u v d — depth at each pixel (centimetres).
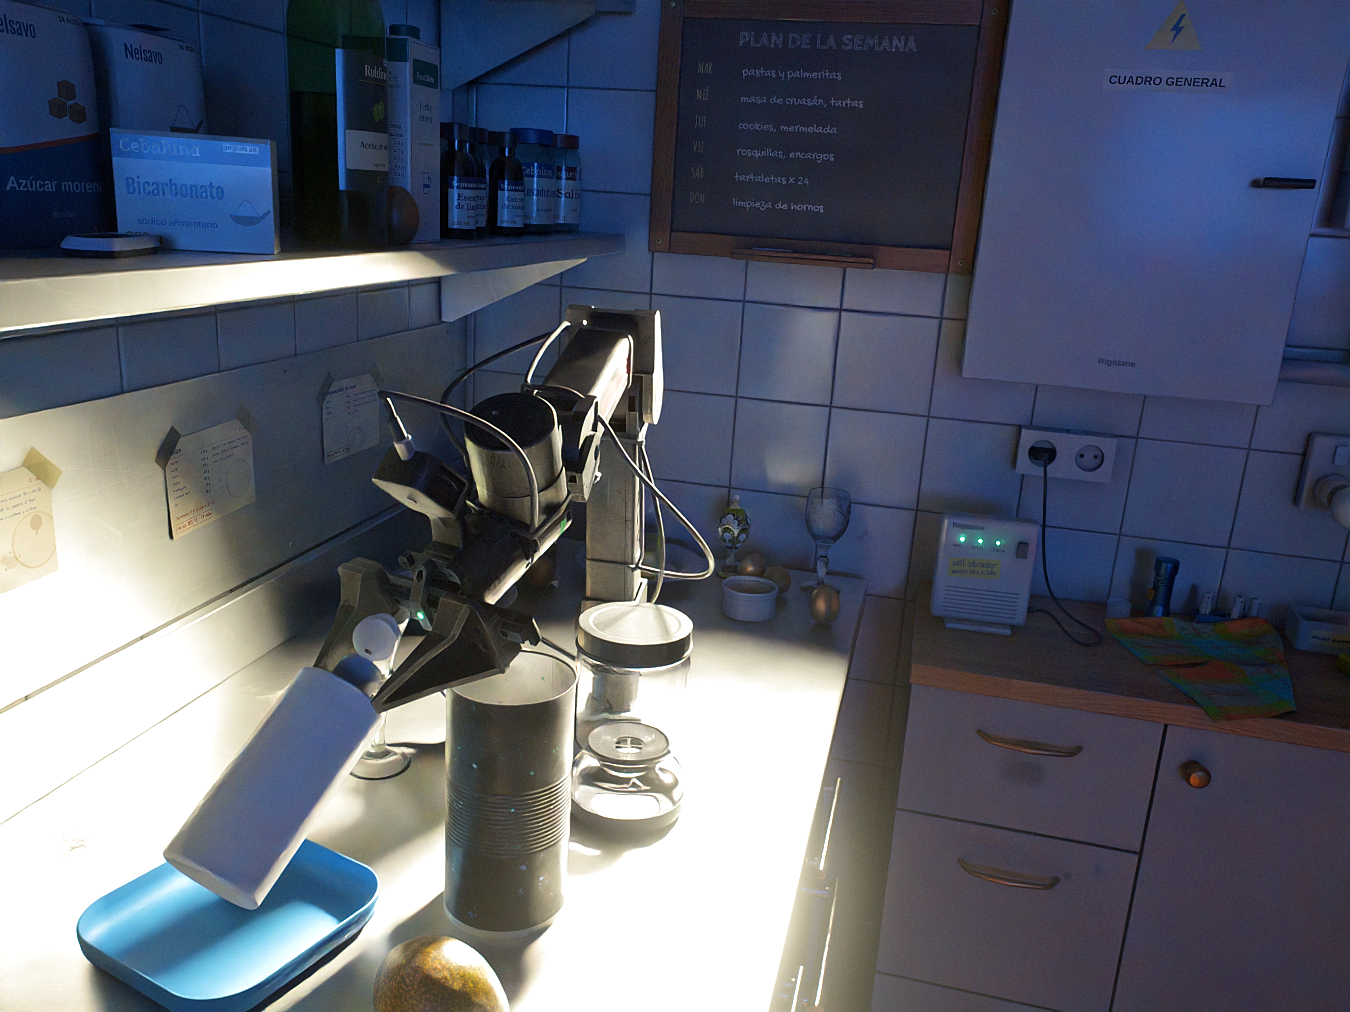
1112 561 168.0
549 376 90.3
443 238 124.9
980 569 154.0
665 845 99.7
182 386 115.7
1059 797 145.3
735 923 89.7
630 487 110.0
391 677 67.2
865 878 191.6
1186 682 141.7
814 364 171.3
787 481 177.1
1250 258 142.4
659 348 105.9
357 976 81.2
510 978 82.0
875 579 177.5
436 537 74.1
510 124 173.2
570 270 176.8
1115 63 140.5
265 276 81.1
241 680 126.4
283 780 62.6
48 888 89.0
